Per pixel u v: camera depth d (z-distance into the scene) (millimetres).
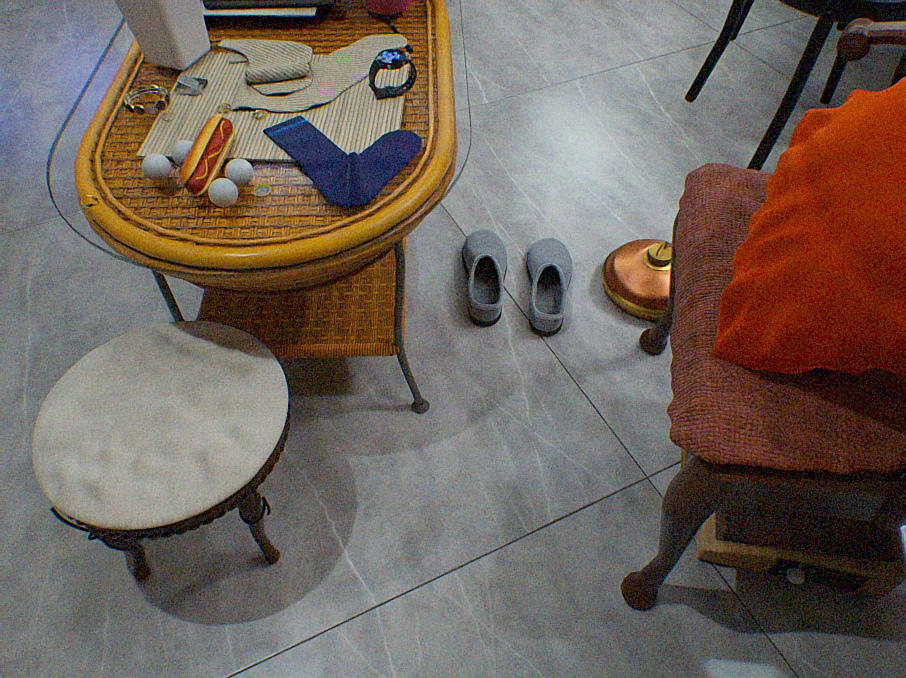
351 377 1404
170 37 1113
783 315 782
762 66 2185
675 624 1098
